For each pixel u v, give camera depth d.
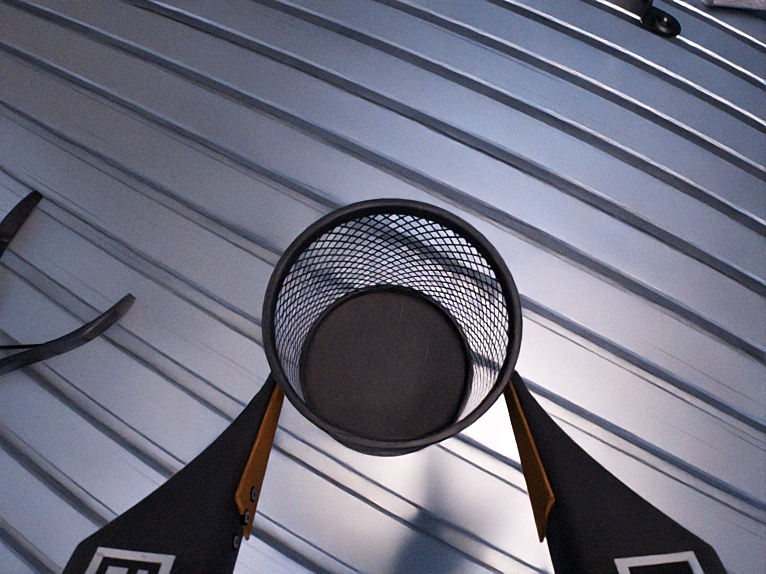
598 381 0.254
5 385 0.254
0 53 0.335
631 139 0.303
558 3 0.342
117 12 0.343
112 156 0.301
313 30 0.332
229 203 0.289
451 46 0.327
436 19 0.341
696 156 0.299
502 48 0.334
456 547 0.239
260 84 0.317
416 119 0.319
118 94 0.317
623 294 0.269
